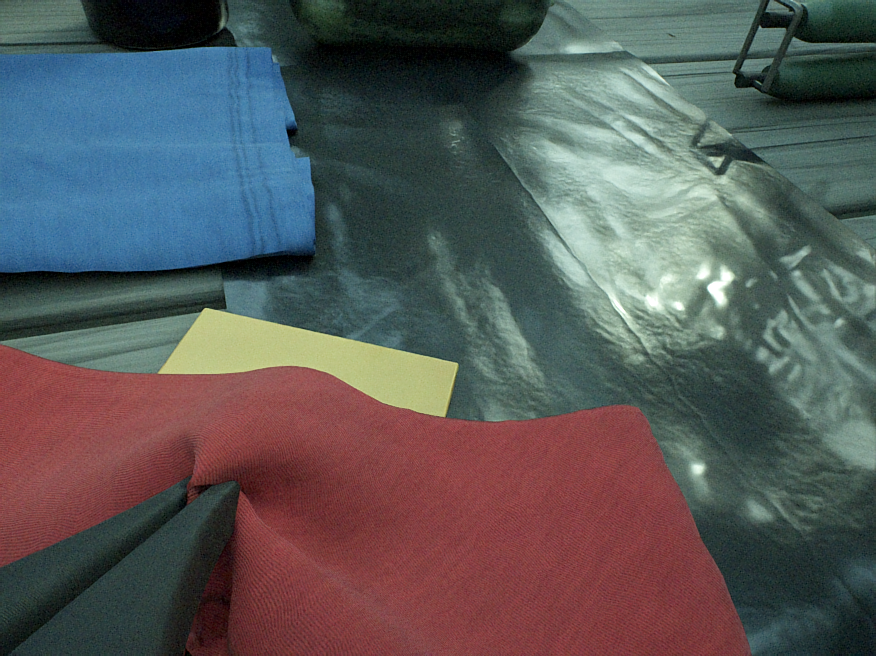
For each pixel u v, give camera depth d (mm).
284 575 113
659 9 477
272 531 118
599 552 149
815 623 147
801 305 239
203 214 226
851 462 183
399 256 239
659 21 458
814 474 179
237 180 241
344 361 194
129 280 218
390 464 153
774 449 186
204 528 93
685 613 134
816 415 198
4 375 177
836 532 165
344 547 137
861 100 387
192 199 231
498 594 144
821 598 151
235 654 109
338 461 140
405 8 342
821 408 200
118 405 171
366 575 136
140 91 292
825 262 260
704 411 197
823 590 153
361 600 122
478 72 358
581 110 340
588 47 405
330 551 134
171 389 173
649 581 141
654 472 160
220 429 120
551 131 319
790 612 148
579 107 343
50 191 231
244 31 376
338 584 119
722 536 162
